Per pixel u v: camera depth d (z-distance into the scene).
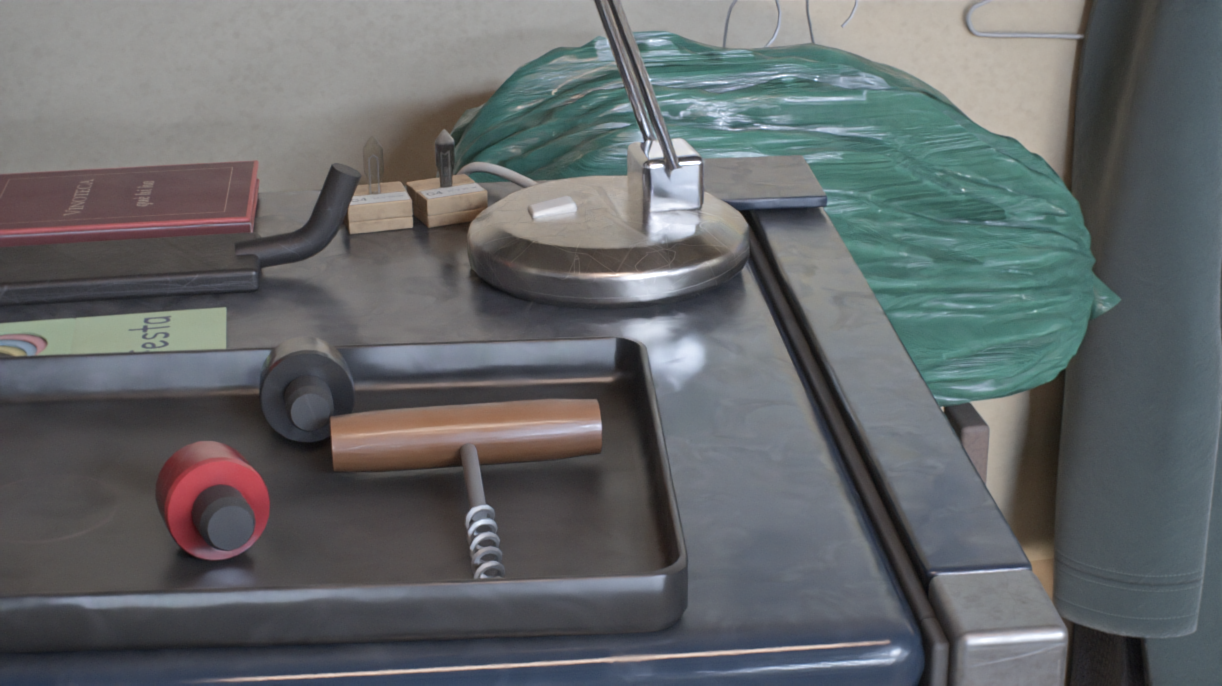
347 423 0.726
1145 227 1.553
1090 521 1.640
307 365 0.754
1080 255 1.380
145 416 0.786
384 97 1.552
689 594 0.663
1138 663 1.725
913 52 1.614
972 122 1.390
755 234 1.003
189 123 1.532
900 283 1.300
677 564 0.635
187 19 1.505
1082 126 1.638
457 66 1.554
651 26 1.569
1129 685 1.734
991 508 0.719
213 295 0.911
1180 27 1.506
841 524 0.706
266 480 0.735
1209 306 1.544
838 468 0.750
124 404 0.795
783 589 0.665
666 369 0.830
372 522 0.704
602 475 0.736
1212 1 1.491
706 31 1.578
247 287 0.911
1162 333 1.561
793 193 1.008
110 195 1.006
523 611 0.631
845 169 1.287
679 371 0.828
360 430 0.724
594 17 1.559
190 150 1.540
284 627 0.628
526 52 1.559
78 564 0.678
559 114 1.299
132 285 0.904
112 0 1.490
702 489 0.731
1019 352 1.385
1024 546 1.794
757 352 0.845
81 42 1.496
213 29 1.511
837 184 1.296
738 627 0.644
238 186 1.015
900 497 0.728
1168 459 1.582
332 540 0.693
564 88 1.320
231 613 0.625
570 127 1.291
